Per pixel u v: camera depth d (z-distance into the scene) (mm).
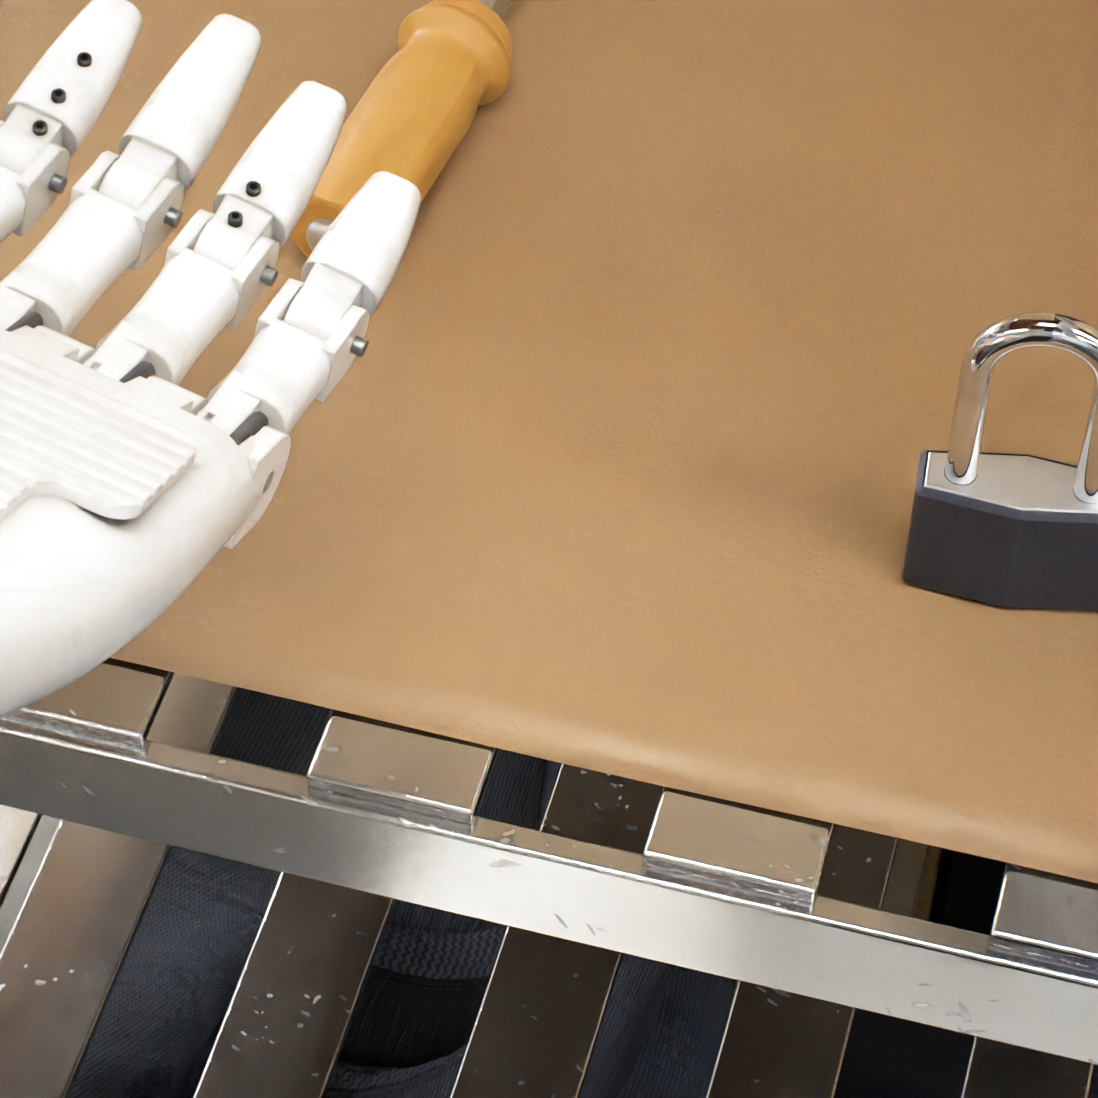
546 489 643
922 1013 599
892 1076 1130
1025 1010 589
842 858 891
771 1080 847
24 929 873
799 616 623
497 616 622
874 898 883
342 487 642
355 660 615
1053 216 694
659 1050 1103
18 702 453
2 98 712
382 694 610
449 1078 1092
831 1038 855
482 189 696
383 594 625
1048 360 667
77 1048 850
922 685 613
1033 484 607
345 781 598
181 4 732
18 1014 856
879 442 652
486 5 708
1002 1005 590
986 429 654
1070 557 611
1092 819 594
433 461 647
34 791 623
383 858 608
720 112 713
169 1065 1065
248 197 550
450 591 626
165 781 608
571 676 614
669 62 723
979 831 592
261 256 544
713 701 610
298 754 1197
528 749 603
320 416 654
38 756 613
